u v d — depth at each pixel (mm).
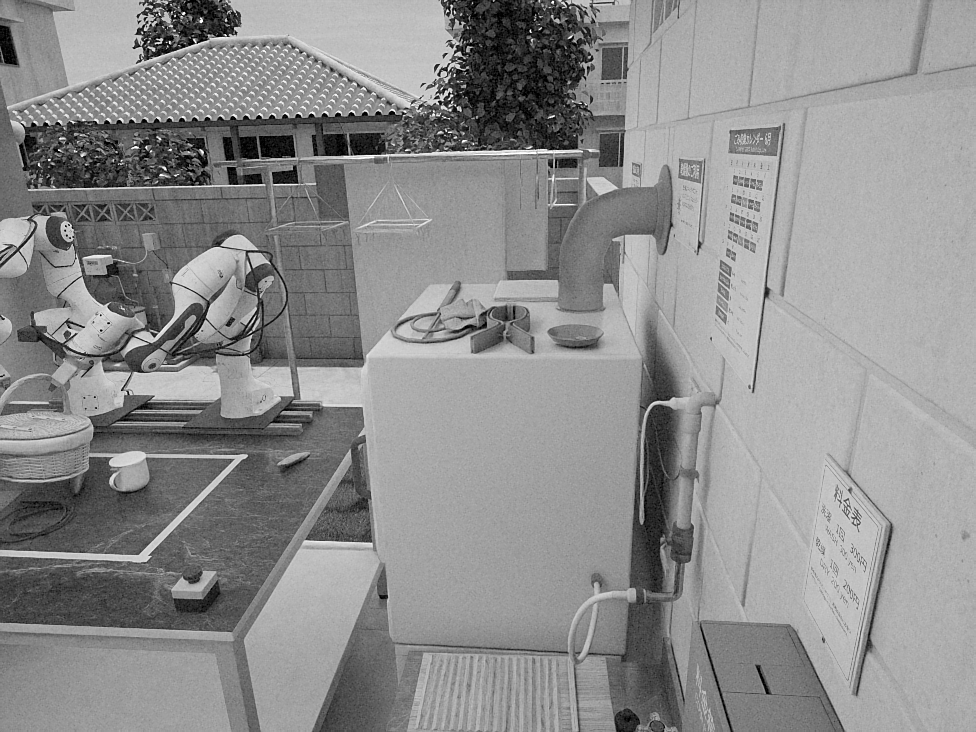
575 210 5132
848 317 529
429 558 1358
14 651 2127
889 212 466
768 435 725
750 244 785
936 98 409
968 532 376
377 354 1223
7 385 1844
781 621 680
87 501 1838
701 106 1075
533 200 3240
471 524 1321
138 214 5521
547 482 1272
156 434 2264
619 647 1385
